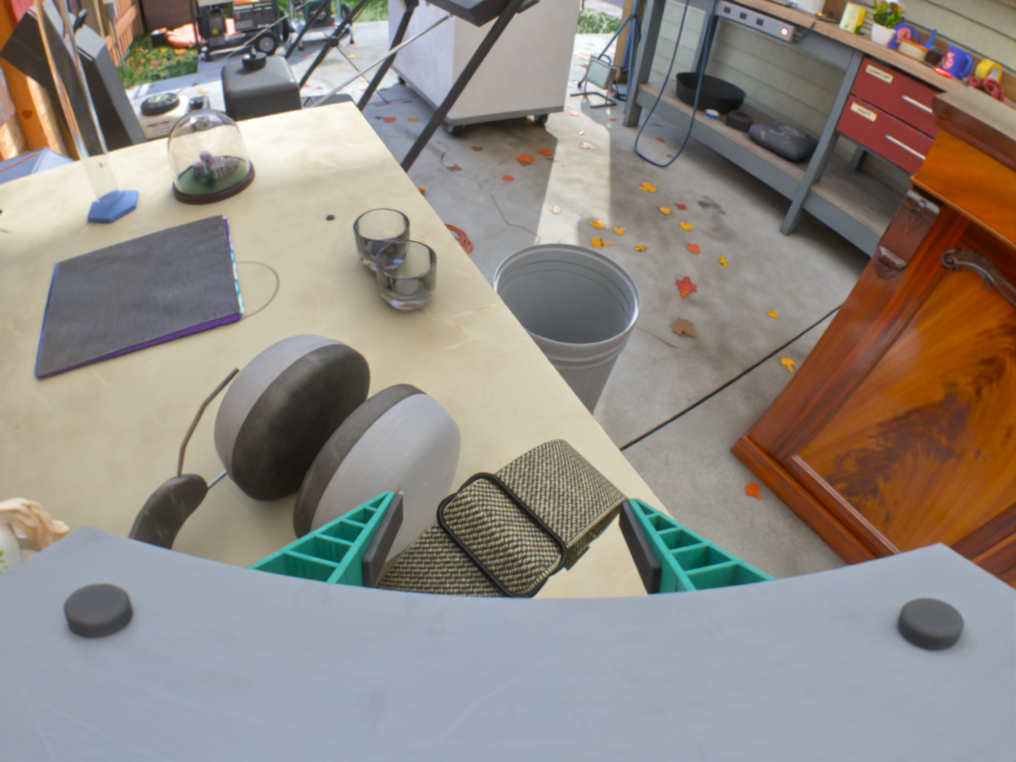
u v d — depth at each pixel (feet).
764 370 4.375
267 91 2.905
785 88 7.444
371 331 1.171
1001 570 1.896
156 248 1.292
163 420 0.892
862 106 4.856
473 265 1.404
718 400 4.064
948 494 2.206
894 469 2.516
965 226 1.893
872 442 2.627
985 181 1.695
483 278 1.365
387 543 0.329
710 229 6.216
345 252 1.391
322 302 1.227
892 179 6.272
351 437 0.663
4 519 0.473
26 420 0.802
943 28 4.907
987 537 1.981
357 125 2.065
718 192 7.054
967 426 2.066
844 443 2.811
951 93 1.937
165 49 10.684
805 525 3.149
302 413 0.735
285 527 0.775
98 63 2.139
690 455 3.622
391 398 0.734
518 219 5.923
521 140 7.652
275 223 1.466
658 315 4.853
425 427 0.713
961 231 1.917
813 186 5.801
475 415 1.021
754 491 3.378
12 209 1.382
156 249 1.288
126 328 1.046
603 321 3.741
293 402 0.714
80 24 2.103
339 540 0.287
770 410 3.257
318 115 2.125
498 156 7.153
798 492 3.152
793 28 5.209
